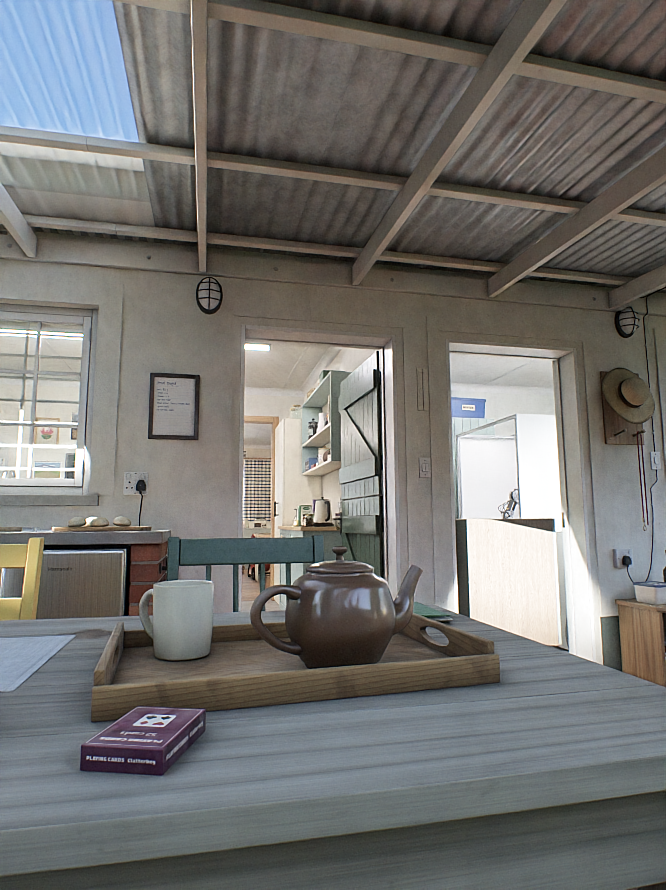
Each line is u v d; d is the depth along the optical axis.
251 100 1.969
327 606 0.650
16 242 2.918
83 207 2.730
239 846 0.364
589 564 3.444
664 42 1.689
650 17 1.614
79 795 0.380
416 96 1.964
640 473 3.531
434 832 0.440
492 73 1.669
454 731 0.495
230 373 3.101
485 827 0.449
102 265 3.012
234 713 0.546
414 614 0.853
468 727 0.505
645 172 2.226
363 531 3.663
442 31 1.665
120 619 1.083
